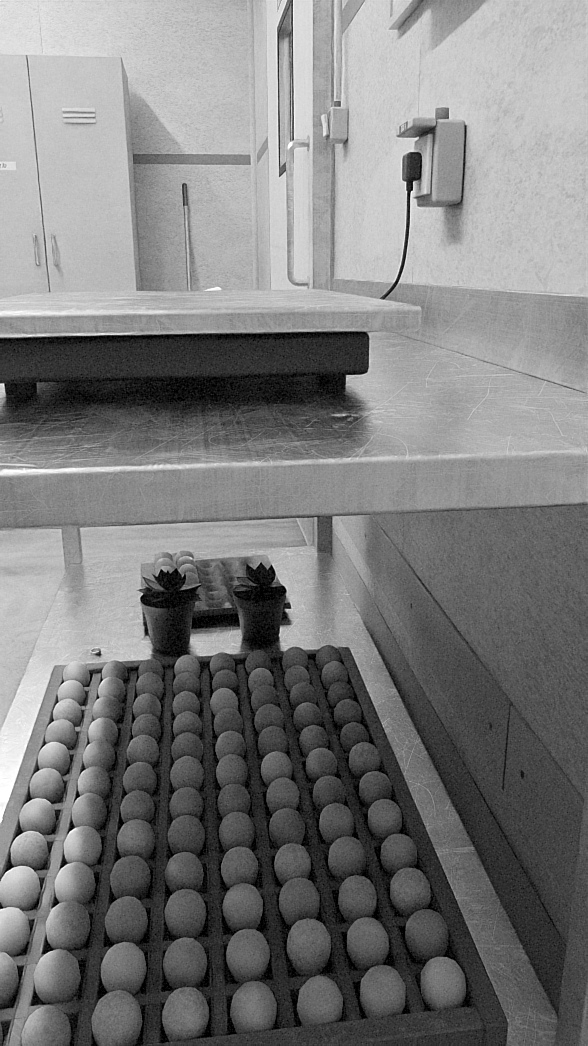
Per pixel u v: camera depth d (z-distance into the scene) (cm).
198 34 441.0
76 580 184.0
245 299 79.1
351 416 59.0
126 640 154.1
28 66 404.8
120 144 405.9
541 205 94.8
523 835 109.2
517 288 102.9
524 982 79.9
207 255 476.0
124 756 112.0
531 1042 73.7
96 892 89.5
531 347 79.2
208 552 201.3
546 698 99.7
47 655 148.4
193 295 91.9
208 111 453.0
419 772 113.1
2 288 419.4
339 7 197.2
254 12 436.9
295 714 118.6
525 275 100.3
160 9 435.2
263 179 428.7
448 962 74.7
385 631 185.8
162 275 476.3
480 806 125.3
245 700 126.2
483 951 83.5
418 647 156.1
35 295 96.8
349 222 207.2
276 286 330.7
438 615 141.7
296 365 70.8
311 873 92.1
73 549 194.0
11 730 124.3
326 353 70.8
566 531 92.2
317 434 52.8
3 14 427.1
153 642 150.1
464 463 46.8
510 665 111.1
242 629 153.0
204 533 287.1
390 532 177.8
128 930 80.7
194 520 45.9
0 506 44.3
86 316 61.8
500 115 105.8
